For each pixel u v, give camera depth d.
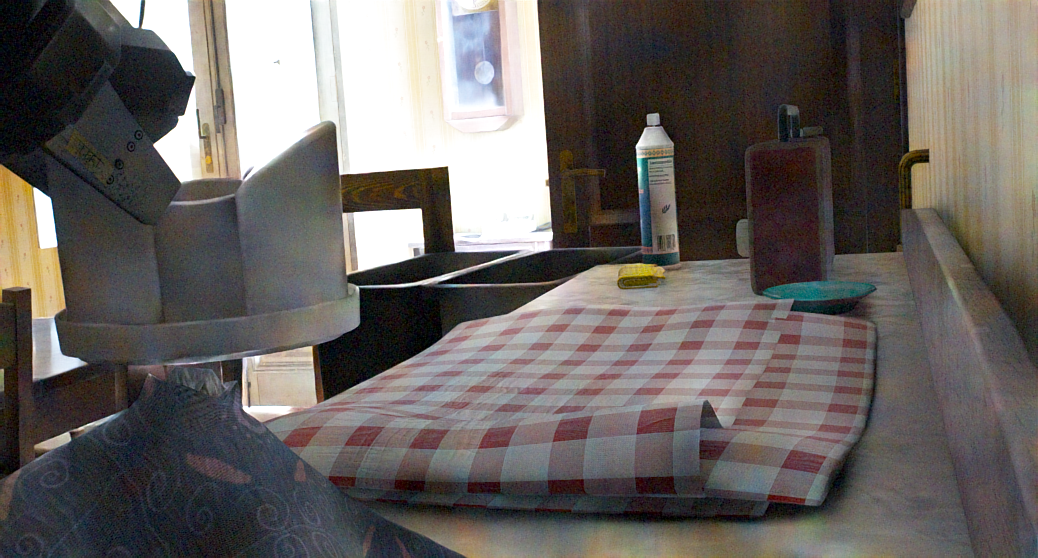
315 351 2.722
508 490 0.576
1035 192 0.593
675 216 1.556
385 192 2.635
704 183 2.815
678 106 2.812
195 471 0.266
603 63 2.857
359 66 4.511
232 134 4.796
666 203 1.544
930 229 0.837
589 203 2.901
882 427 0.687
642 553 0.515
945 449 0.632
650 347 0.927
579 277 1.557
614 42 2.841
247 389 4.906
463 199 4.429
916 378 0.806
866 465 0.615
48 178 0.421
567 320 1.029
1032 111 0.592
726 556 0.502
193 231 0.419
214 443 0.270
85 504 0.263
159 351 0.426
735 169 2.788
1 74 0.335
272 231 0.429
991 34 0.773
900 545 0.497
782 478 0.557
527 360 0.925
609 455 0.567
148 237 0.418
